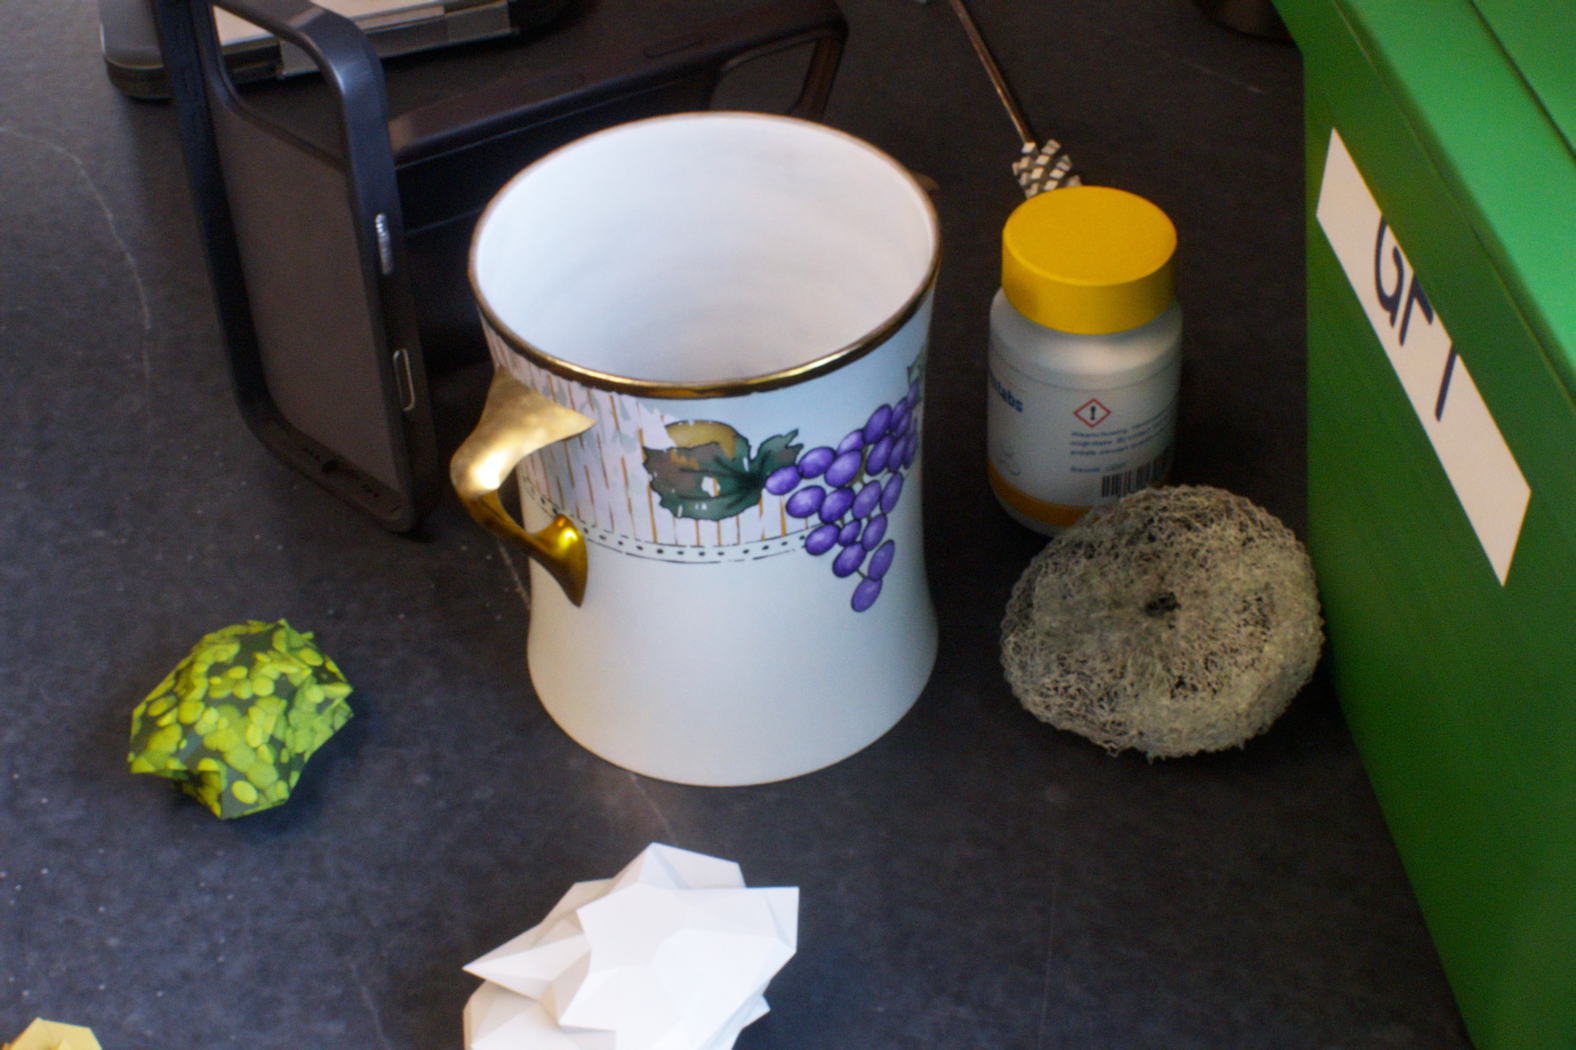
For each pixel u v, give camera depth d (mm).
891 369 563
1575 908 479
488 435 557
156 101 870
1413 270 495
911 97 850
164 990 578
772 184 624
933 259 568
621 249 631
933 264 567
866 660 616
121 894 600
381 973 580
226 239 687
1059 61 864
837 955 580
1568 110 457
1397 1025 557
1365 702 597
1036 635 635
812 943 583
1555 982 498
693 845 607
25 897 600
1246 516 687
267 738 607
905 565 615
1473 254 441
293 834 613
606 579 590
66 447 728
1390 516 546
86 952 587
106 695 651
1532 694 464
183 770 609
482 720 640
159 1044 566
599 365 645
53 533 700
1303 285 764
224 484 713
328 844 610
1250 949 576
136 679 655
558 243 616
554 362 546
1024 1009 566
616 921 545
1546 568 443
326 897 598
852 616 603
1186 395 726
